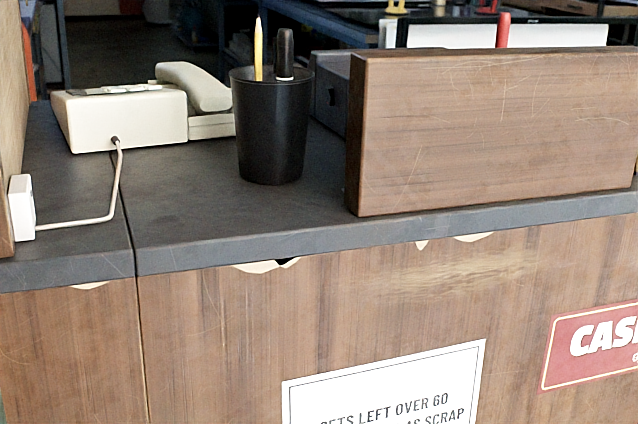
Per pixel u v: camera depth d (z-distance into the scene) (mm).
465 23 2306
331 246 584
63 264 510
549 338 724
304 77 673
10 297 510
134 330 556
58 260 508
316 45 4595
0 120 529
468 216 622
